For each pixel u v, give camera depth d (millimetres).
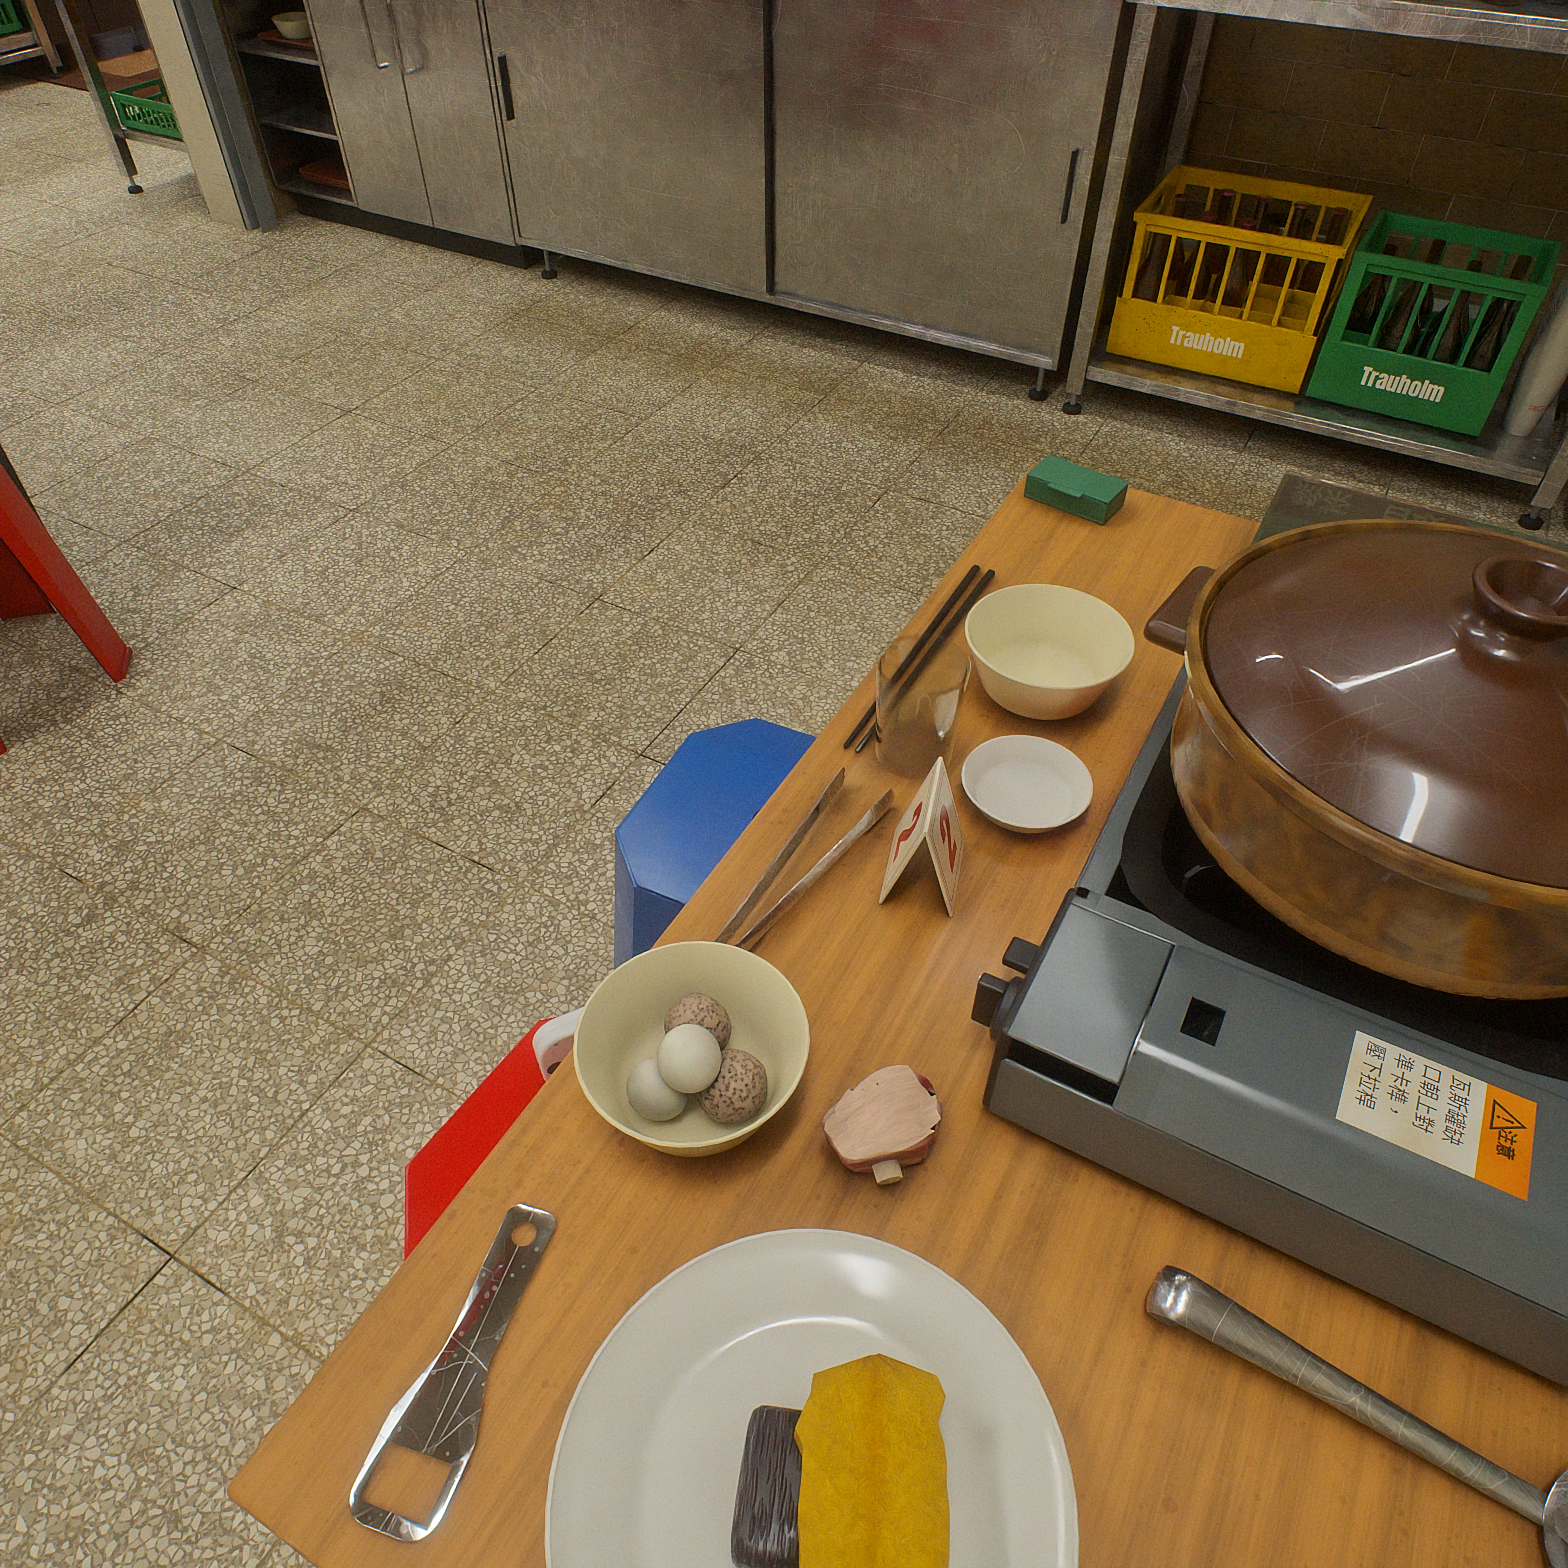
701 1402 488
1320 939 519
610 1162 572
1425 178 2513
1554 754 465
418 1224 833
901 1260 518
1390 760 472
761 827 732
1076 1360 507
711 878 702
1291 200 2512
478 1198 559
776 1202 558
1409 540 577
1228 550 954
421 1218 836
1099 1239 546
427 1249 541
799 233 2701
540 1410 492
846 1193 561
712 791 1144
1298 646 519
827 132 2517
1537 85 2325
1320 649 515
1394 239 2612
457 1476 473
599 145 2795
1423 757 469
